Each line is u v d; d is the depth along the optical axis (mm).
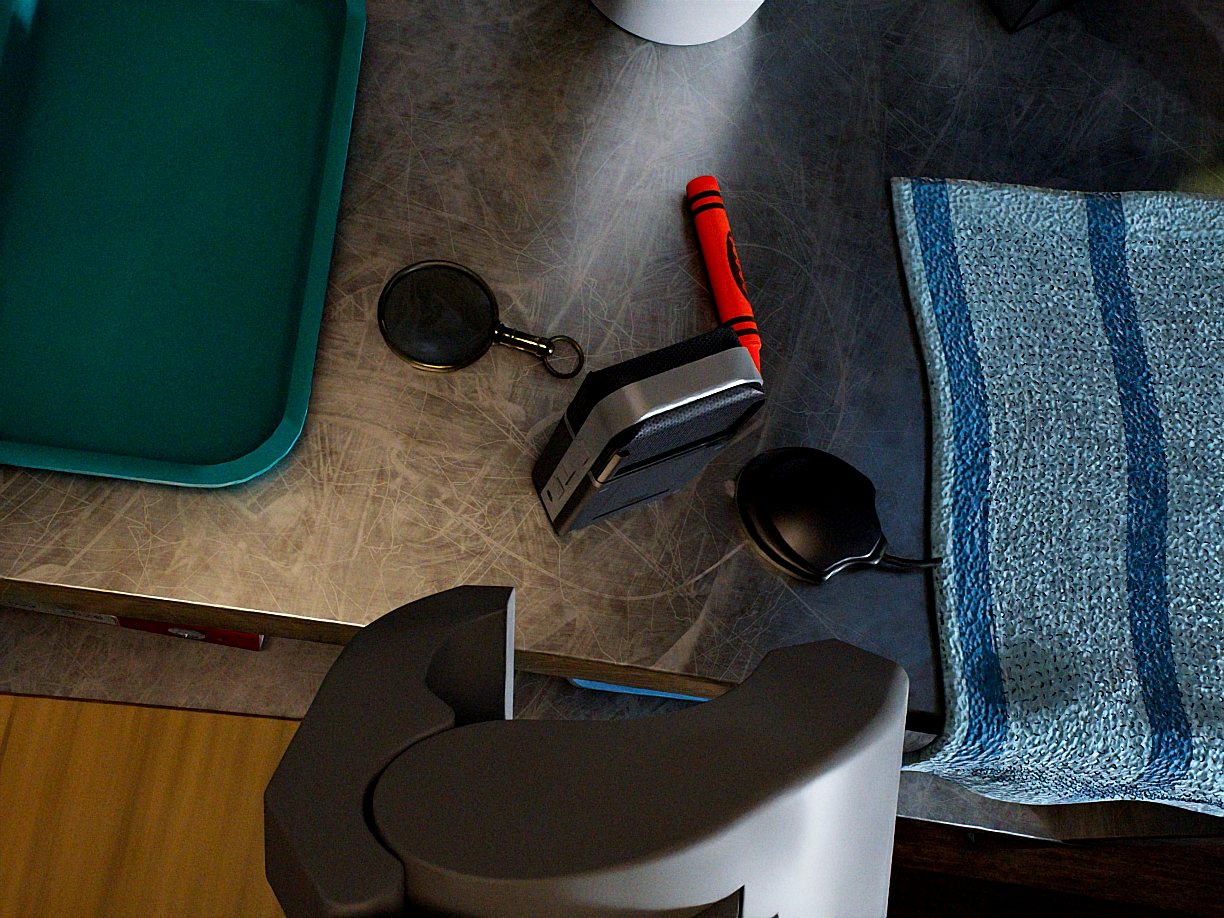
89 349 515
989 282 609
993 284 610
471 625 253
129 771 563
